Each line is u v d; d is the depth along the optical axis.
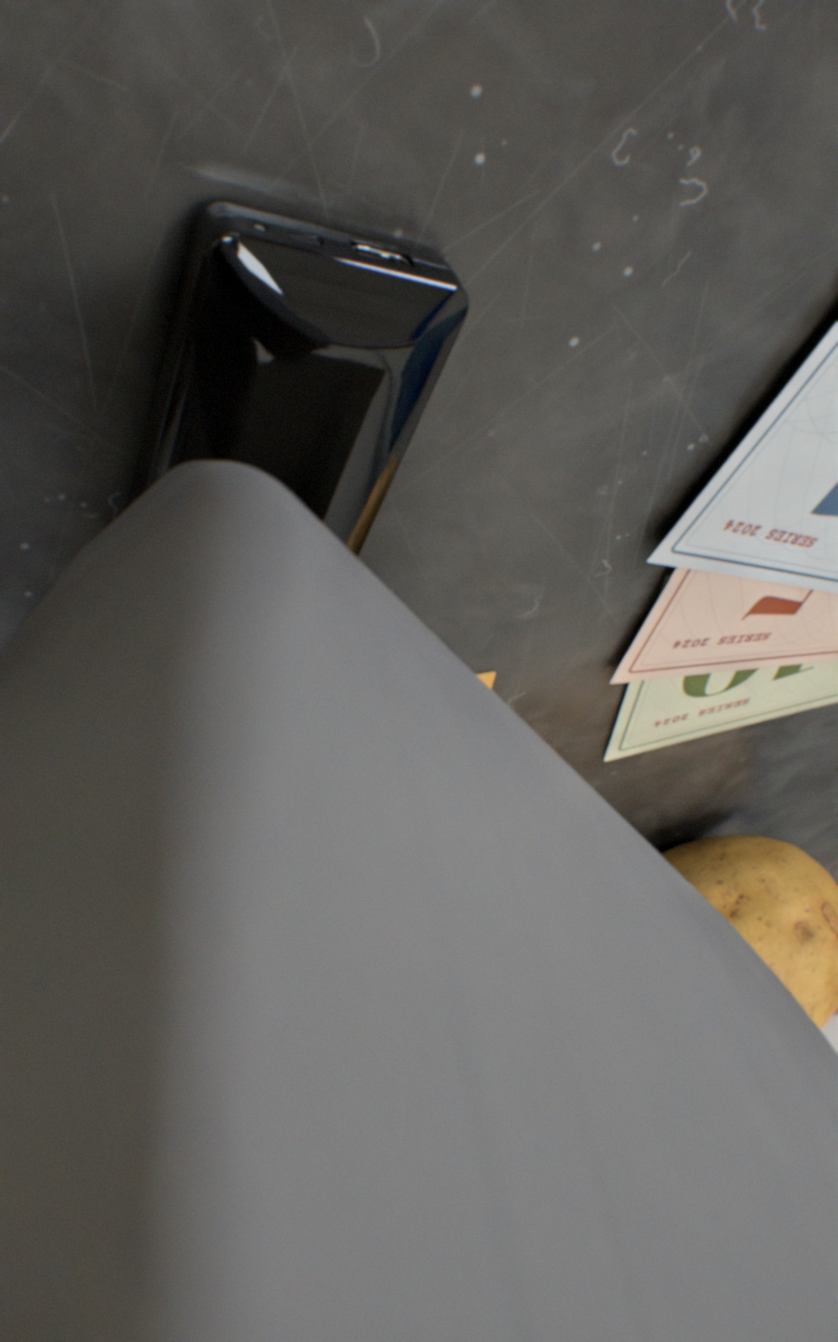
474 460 0.159
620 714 0.233
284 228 0.116
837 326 0.155
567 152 0.124
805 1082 0.065
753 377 0.163
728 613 0.212
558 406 0.156
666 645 0.214
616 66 0.117
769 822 0.315
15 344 0.122
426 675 0.052
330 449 0.133
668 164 0.129
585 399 0.156
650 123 0.124
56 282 0.118
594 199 0.130
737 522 0.187
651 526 0.185
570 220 0.131
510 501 0.169
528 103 0.118
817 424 0.172
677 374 0.158
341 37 0.106
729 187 0.134
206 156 0.112
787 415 0.168
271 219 0.116
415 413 0.136
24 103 0.102
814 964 0.263
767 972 0.085
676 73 0.120
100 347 0.126
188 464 0.080
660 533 0.188
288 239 0.114
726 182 0.134
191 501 0.056
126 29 0.099
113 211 0.113
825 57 0.123
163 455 0.129
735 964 0.072
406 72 0.111
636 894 0.059
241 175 0.114
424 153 0.119
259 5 0.101
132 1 0.098
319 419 0.129
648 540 0.188
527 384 0.151
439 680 0.054
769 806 0.305
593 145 0.124
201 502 0.054
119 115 0.106
